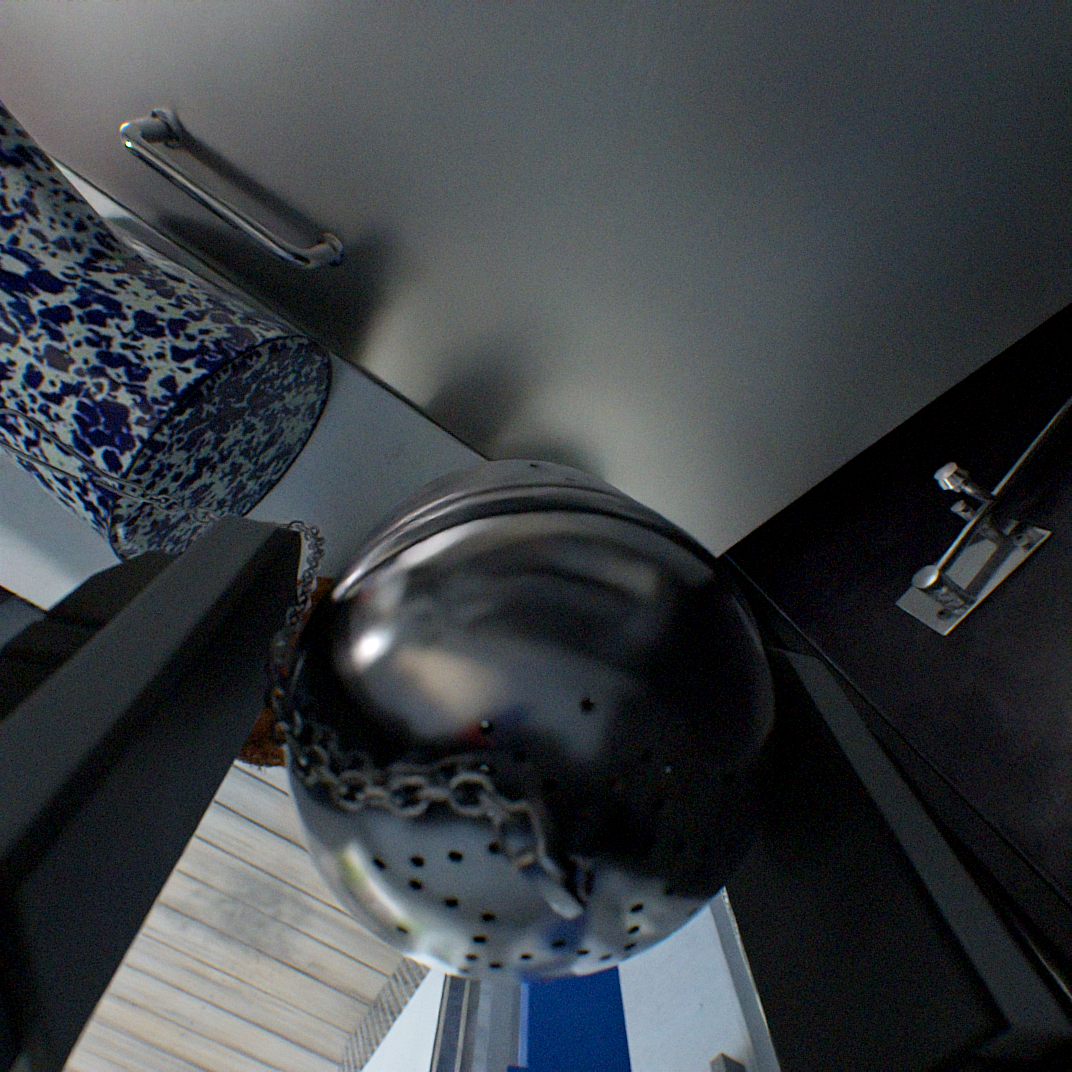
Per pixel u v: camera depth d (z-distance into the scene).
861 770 0.050
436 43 0.245
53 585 0.403
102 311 0.235
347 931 1.805
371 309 0.334
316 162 0.291
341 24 0.251
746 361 0.290
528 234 0.282
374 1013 1.792
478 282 0.305
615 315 0.295
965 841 0.204
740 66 0.221
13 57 0.303
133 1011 1.906
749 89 0.225
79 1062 1.975
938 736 0.225
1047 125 0.208
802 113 0.224
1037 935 0.169
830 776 0.051
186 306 0.250
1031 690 0.207
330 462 0.376
